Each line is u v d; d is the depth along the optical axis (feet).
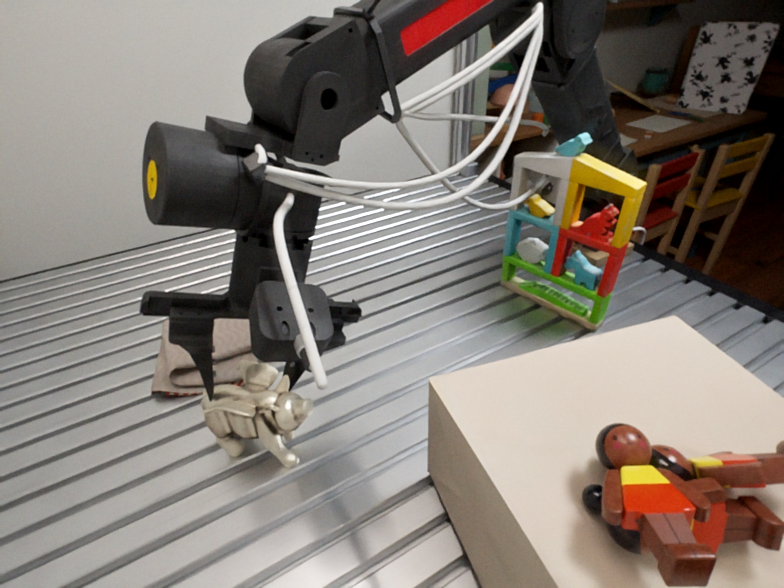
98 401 1.517
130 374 1.618
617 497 0.740
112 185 2.196
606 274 1.578
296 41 0.908
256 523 1.158
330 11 2.297
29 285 2.149
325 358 1.654
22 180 2.011
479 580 0.966
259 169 0.861
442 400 0.971
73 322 1.881
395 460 1.324
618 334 1.138
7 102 1.857
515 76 5.374
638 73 7.026
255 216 0.945
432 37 1.021
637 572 0.790
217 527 1.153
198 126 2.256
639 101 5.977
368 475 1.290
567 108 1.502
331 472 1.271
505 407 0.982
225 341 1.662
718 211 6.021
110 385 1.576
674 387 1.031
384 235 2.428
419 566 1.062
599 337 1.128
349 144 2.720
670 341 1.121
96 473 1.293
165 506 1.245
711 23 5.586
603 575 0.755
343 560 1.078
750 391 0.986
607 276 1.578
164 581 1.067
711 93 5.909
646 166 5.284
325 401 1.524
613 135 1.694
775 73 7.776
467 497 0.953
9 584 1.060
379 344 1.707
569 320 1.789
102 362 1.674
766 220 8.234
